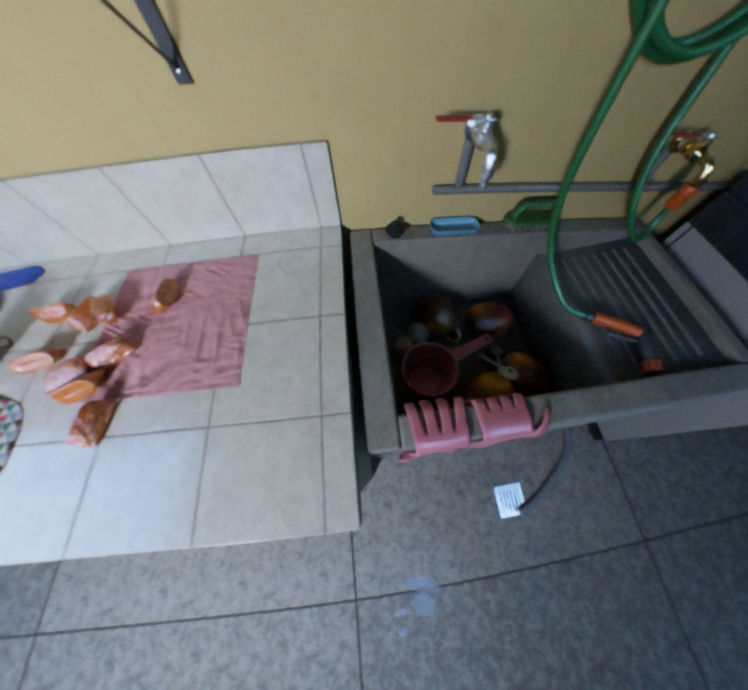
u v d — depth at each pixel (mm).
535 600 880
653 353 526
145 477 371
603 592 887
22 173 420
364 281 576
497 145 505
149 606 854
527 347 836
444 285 828
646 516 1000
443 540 972
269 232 621
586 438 1150
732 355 512
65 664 773
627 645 816
